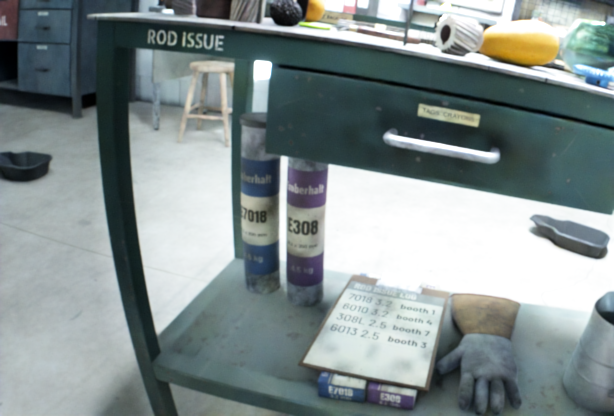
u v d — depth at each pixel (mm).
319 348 731
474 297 1019
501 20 2867
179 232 1394
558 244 2067
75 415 642
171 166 1873
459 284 1579
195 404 812
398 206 2085
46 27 1856
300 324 829
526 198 550
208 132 2447
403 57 480
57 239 1104
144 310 587
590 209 562
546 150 529
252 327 778
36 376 663
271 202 819
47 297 877
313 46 464
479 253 1836
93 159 1706
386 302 910
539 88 507
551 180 544
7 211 1107
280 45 459
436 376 802
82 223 1235
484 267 1736
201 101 2352
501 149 524
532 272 1788
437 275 1600
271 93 472
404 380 719
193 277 1201
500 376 806
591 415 795
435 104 497
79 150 1749
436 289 1011
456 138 514
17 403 579
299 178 778
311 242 837
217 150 2207
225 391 640
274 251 866
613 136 529
